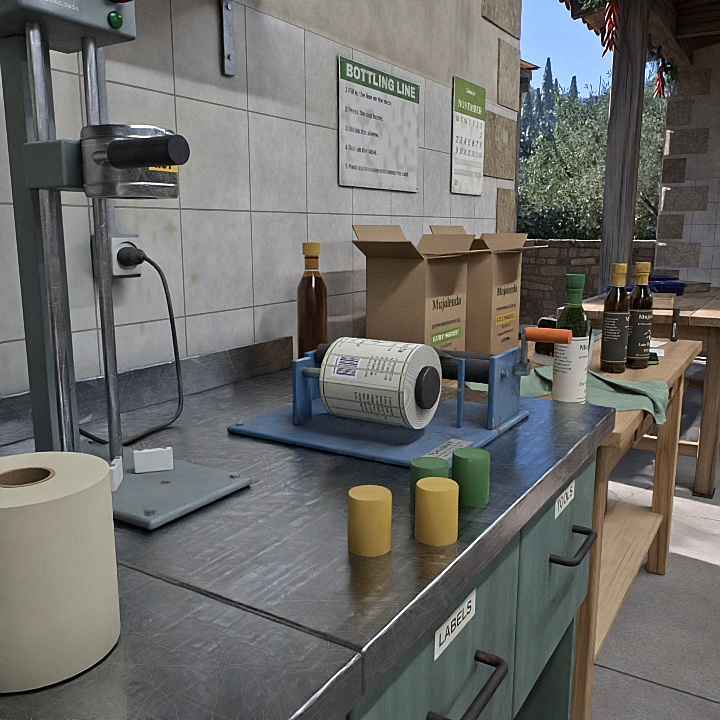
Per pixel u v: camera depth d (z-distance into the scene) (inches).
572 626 50.37
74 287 44.38
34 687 18.48
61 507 18.16
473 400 49.79
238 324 57.89
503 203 105.52
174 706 17.90
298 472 35.10
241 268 57.53
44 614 18.28
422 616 23.54
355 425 42.05
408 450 37.29
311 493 32.31
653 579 93.43
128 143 25.00
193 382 51.72
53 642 18.52
